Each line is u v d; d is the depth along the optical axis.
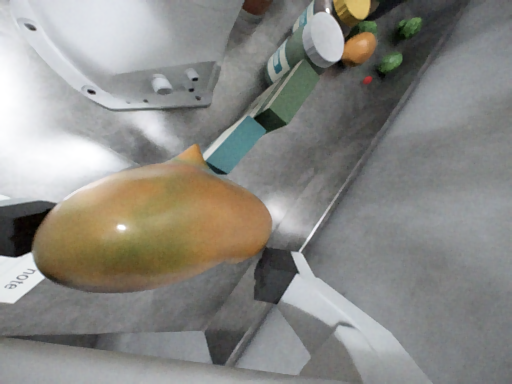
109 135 0.229
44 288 0.225
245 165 0.340
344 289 0.258
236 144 0.192
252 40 0.301
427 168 0.288
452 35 0.470
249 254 0.054
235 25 0.283
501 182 0.216
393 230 0.264
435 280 0.201
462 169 0.253
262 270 0.062
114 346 0.663
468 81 0.342
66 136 0.210
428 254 0.219
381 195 0.313
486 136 0.259
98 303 0.258
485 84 0.314
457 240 0.209
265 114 0.205
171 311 0.318
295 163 0.405
